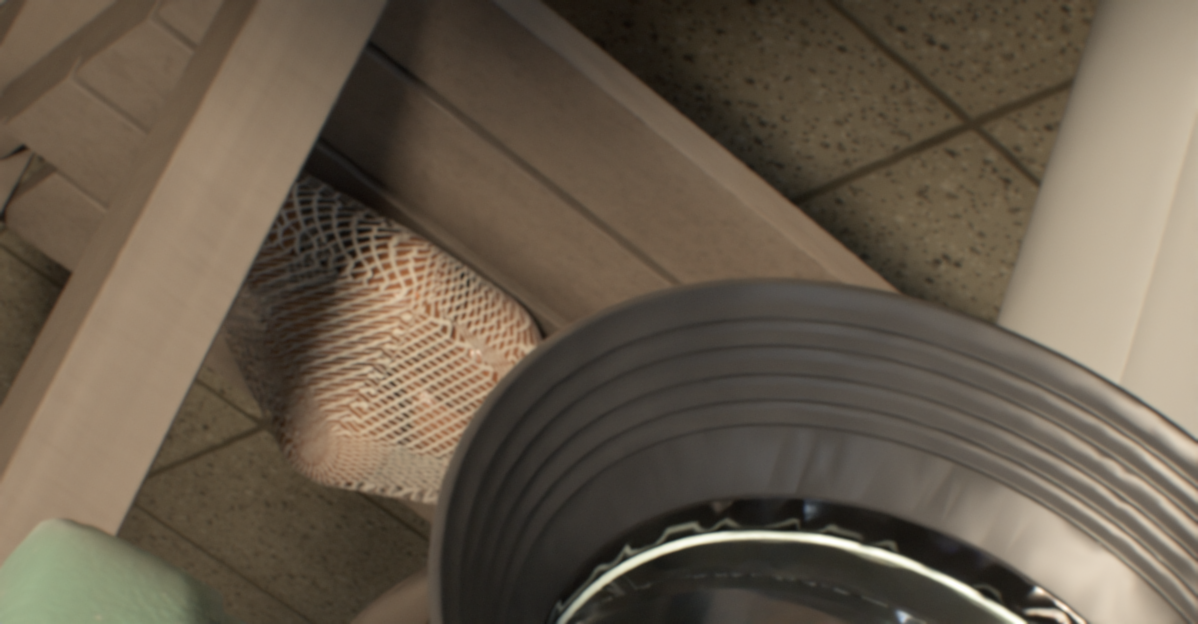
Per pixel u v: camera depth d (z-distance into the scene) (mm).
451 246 1492
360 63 1370
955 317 100
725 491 98
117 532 1080
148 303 1109
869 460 100
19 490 1057
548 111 1347
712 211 1370
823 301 98
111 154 1537
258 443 2398
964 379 100
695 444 97
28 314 2345
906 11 1583
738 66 1688
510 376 89
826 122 1704
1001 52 1583
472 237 1475
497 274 1506
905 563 102
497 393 88
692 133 1342
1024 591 101
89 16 1692
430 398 1537
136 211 1125
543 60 1312
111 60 1452
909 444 100
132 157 1532
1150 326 1130
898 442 100
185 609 95
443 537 83
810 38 1638
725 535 99
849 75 1655
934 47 1602
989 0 1547
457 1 1296
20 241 2235
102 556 96
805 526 101
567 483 92
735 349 97
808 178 1763
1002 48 1579
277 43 1174
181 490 2544
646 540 97
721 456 98
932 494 101
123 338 1098
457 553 84
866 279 1392
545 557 91
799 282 98
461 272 1472
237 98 1155
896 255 1801
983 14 1559
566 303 1498
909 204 1746
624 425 94
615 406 94
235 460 2445
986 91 1619
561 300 1497
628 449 94
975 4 1555
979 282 1792
